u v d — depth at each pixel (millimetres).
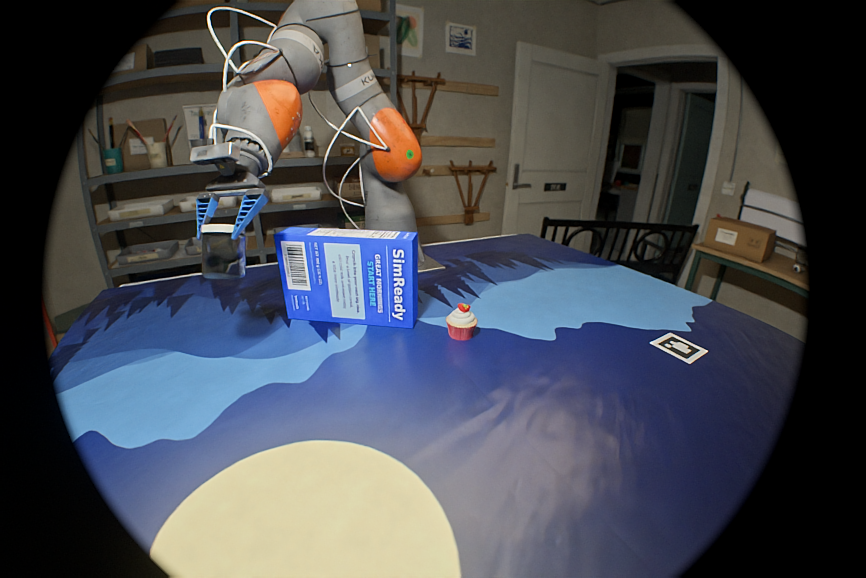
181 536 318
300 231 740
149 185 1769
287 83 630
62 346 639
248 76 643
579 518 357
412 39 2088
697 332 747
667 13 2034
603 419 503
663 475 401
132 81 1374
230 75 1633
